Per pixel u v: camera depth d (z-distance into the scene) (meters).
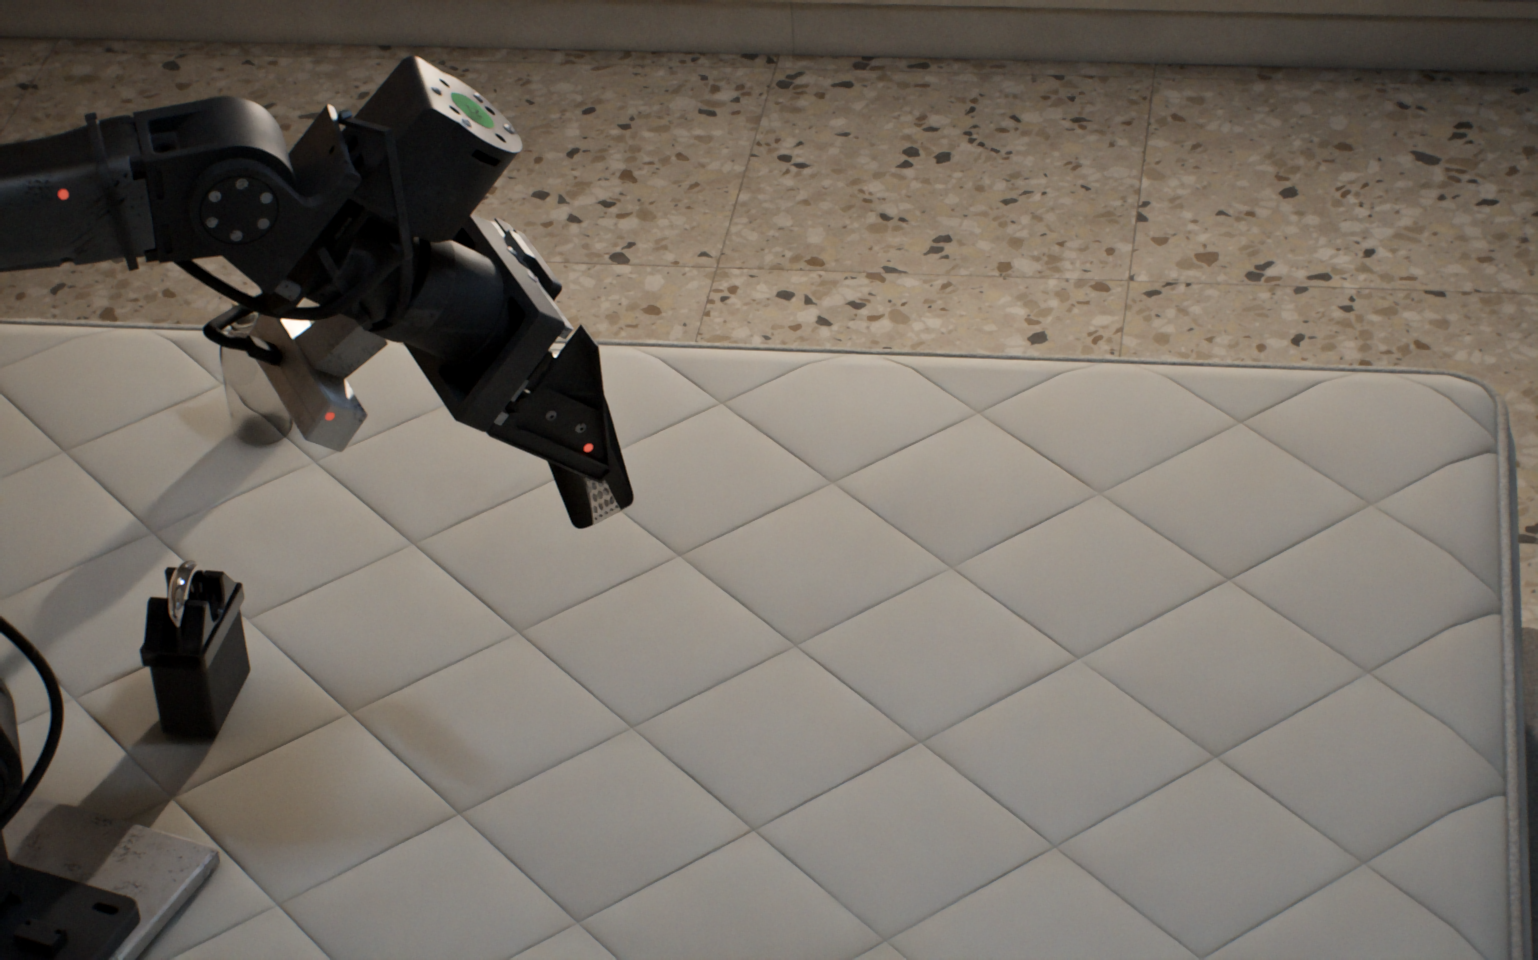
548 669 2.144
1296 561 2.189
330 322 1.832
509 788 2.058
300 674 2.154
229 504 2.299
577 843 2.017
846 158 3.739
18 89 3.957
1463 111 3.748
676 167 3.744
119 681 2.158
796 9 3.889
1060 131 3.760
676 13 3.913
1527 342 3.397
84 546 2.271
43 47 4.033
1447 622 2.133
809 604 2.181
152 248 1.745
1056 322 3.469
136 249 1.743
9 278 3.640
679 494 2.281
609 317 3.520
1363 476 2.256
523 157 3.777
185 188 1.732
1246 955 1.914
